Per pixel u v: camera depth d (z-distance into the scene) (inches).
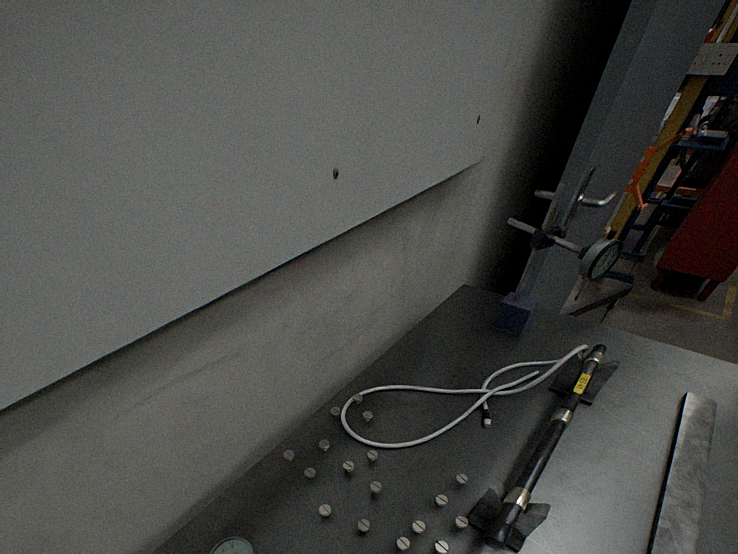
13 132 7.70
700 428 19.96
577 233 39.24
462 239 32.58
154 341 13.82
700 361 24.20
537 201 45.59
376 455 18.92
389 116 16.26
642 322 89.91
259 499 18.09
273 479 18.85
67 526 14.80
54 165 8.45
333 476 18.88
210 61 9.87
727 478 18.18
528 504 14.99
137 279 11.16
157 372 14.58
